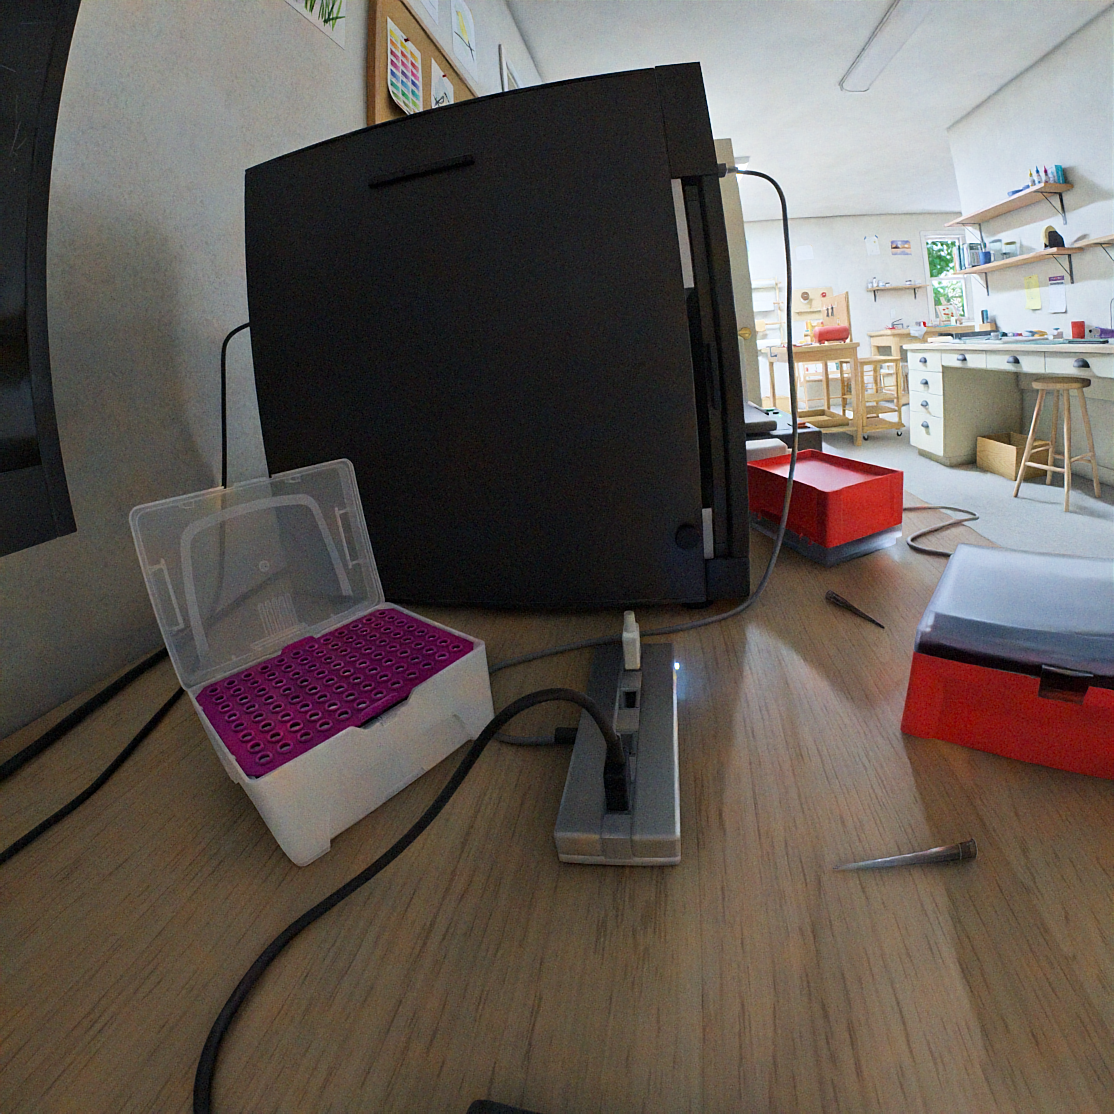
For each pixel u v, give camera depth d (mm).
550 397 313
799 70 2350
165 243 360
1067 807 100
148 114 324
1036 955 58
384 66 749
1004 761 134
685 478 306
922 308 5671
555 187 300
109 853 106
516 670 270
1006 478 2328
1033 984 51
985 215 2623
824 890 109
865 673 219
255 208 334
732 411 298
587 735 186
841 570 339
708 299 299
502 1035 73
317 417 340
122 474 308
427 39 929
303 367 338
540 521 322
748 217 5728
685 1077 58
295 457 346
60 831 105
